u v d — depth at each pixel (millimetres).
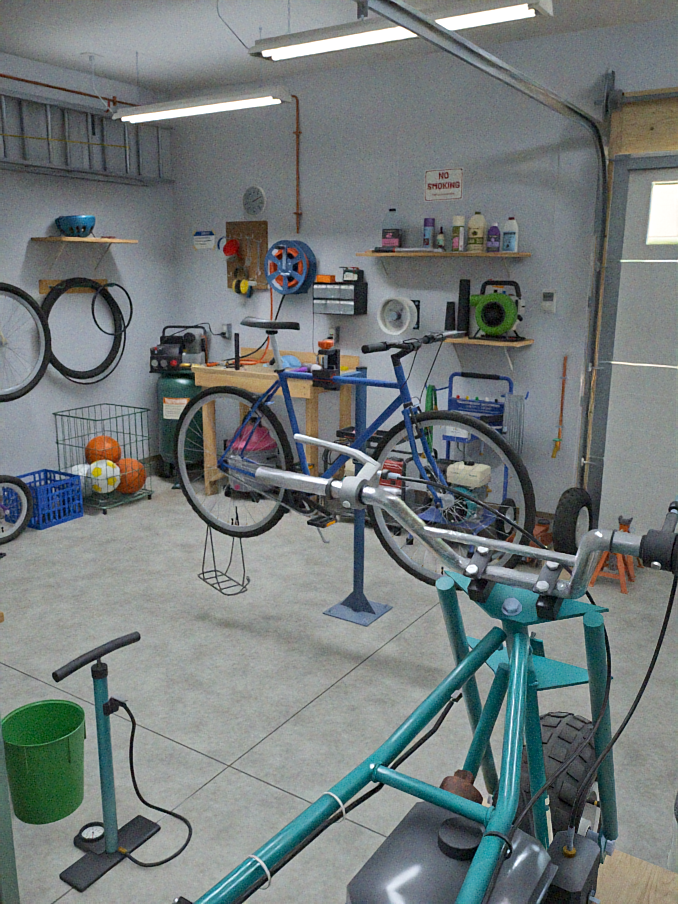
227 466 3444
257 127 5253
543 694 2944
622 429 4262
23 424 4982
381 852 816
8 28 4077
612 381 4244
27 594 3805
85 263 5214
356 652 3255
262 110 5205
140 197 5529
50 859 2110
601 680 992
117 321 5414
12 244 4751
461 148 4512
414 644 3328
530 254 4396
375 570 4136
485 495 4610
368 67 4732
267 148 5241
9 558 4269
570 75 4115
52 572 4079
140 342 5708
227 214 5531
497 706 1048
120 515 5016
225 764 2517
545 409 4535
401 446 5112
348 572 4107
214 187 5549
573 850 876
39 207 4871
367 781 867
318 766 2511
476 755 1066
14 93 4488
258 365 5336
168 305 5891
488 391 4707
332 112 4923
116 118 4541
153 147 5567
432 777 2461
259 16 3852
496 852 757
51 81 4824
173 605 3693
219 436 5980
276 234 5334
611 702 2893
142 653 3234
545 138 4246
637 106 3968
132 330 5630
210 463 5414
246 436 5256
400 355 2934
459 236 4440
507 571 974
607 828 1207
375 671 3103
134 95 5367
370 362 5120
